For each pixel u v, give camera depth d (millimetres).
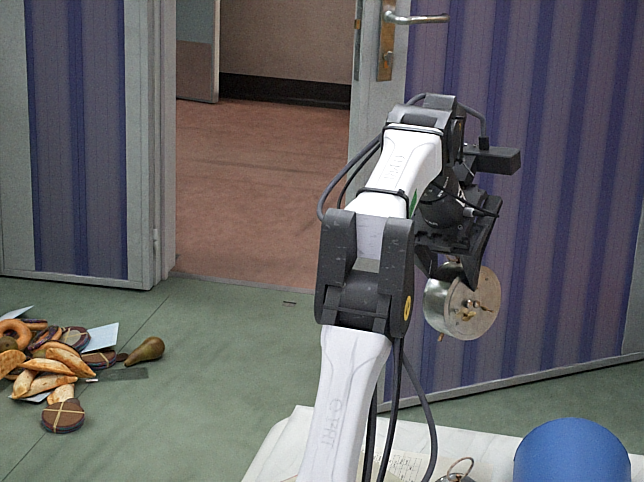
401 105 1424
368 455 1317
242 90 6284
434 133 1371
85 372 3271
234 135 5584
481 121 1562
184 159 5209
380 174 1314
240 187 4895
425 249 1584
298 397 3275
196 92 6087
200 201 4715
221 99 6179
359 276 1264
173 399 3233
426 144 1359
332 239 1245
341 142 5558
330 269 1251
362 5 2787
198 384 3318
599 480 1482
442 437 1707
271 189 4889
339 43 6094
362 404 1235
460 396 3323
